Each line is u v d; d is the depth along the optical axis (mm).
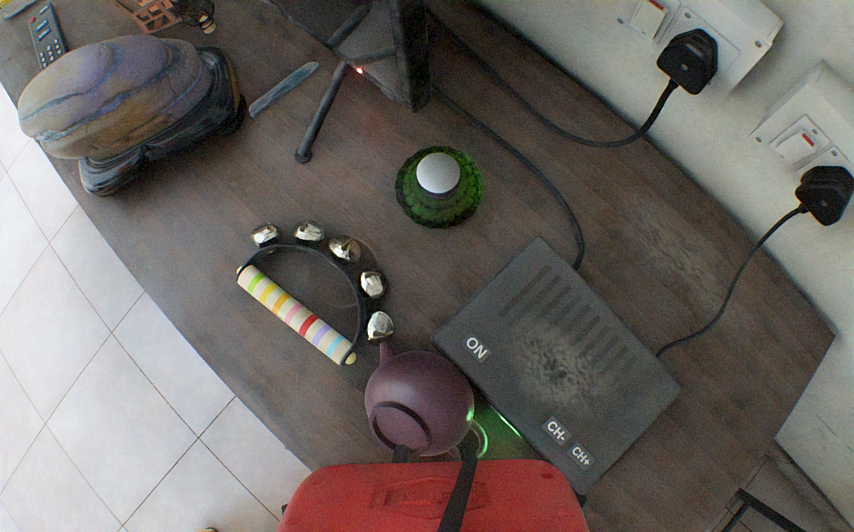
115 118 440
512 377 454
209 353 509
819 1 246
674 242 506
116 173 505
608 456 438
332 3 386
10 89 585
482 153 530
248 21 572
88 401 1057
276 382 501
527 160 521
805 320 485
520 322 461
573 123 532
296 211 529
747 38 292
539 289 465
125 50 426
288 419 495
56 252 1122
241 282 496
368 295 486
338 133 541
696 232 507
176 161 545
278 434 493
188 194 538
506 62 547
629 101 515
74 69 402
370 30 381
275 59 560
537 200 519
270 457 1023
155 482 1022
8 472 1034
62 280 1109
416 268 514
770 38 282
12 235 1138
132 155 503
